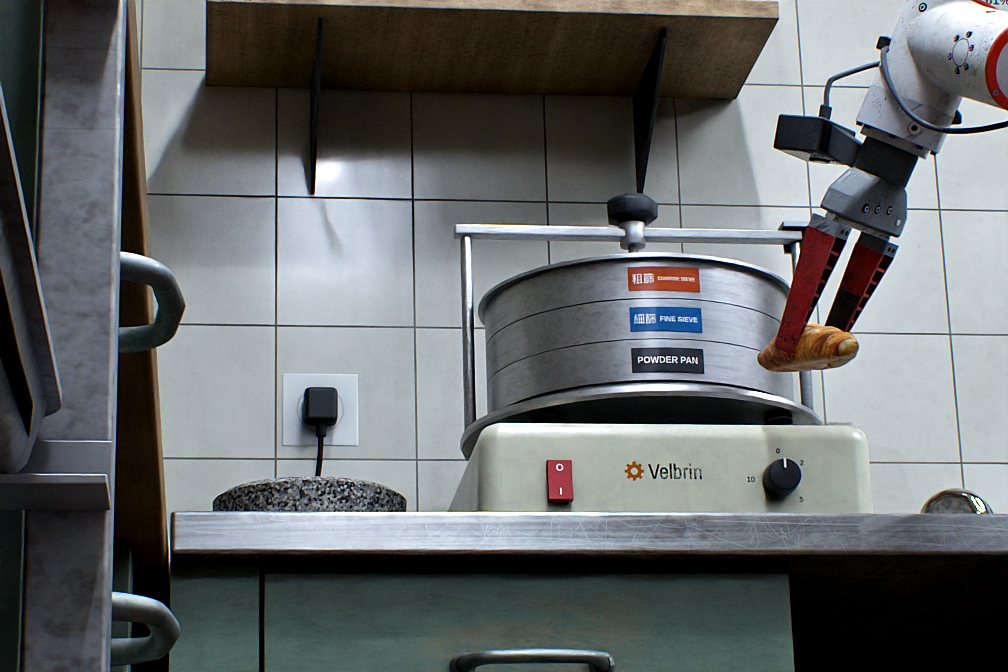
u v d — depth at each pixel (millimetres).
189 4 2694
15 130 795
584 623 1890
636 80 2676
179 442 2539
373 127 2676
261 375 2572
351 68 2624
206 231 2614
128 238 1148
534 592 1893
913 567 1965
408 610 1876
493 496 2097
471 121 2693
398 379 2590
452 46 2576
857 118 2094
